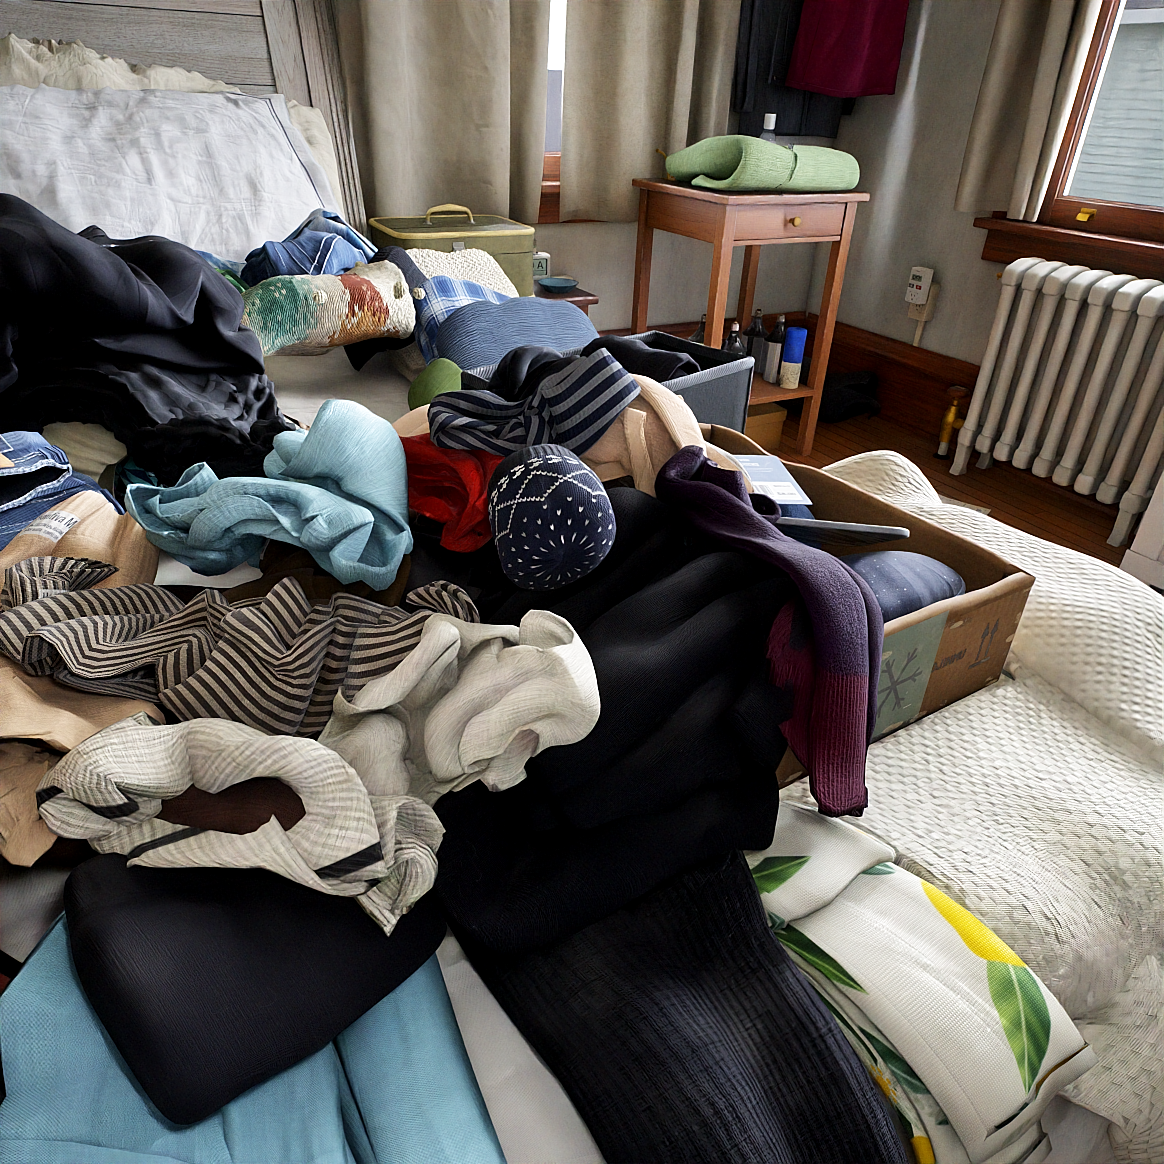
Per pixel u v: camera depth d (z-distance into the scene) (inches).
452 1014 14.11
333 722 14.71
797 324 127.13
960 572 22.69
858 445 108.17
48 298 25.01
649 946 14.61
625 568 16.92
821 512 26.44
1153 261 83.33
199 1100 10.02
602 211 98.07
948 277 104.66
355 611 16.37
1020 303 89.17
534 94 87.40
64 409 26.67
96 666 14.35
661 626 15.17
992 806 18.43
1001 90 87.07
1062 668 22.19
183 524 18.68
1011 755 19.77
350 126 80.59
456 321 42.66
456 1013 14.50
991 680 22.63
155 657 15.07
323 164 74.17
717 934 14.84
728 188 81.93
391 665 15.14
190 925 11.18
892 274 111.96
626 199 96.78
